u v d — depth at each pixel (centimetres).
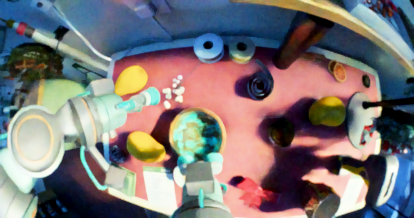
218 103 33.9
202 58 34.1
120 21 26.2
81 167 144.2
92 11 19.0
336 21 7.7
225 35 35.7
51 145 7.7
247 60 32.0
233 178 33.7
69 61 41.5
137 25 29.4
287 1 8.1
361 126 24.4
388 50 5.4
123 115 17.6
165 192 37.3
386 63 17.0
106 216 139.4
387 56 14.0
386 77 23.6
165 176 37.1
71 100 11.1
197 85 34.7
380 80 28.8
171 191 36.9
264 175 32.2
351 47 22.6
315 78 28.8
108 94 16.9
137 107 22.0
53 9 11.4
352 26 6.9
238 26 30.5
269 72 29.1
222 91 33.6
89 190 143.3
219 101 33.8
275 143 31.6
